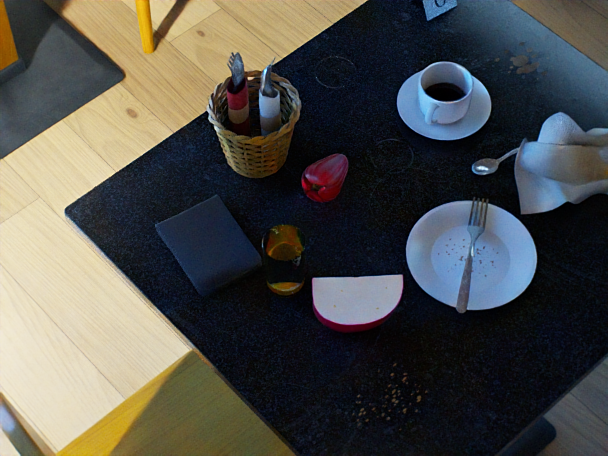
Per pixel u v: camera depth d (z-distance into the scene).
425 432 1.869
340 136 2.175
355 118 2.196
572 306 1.985
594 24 3.316
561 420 2.694
